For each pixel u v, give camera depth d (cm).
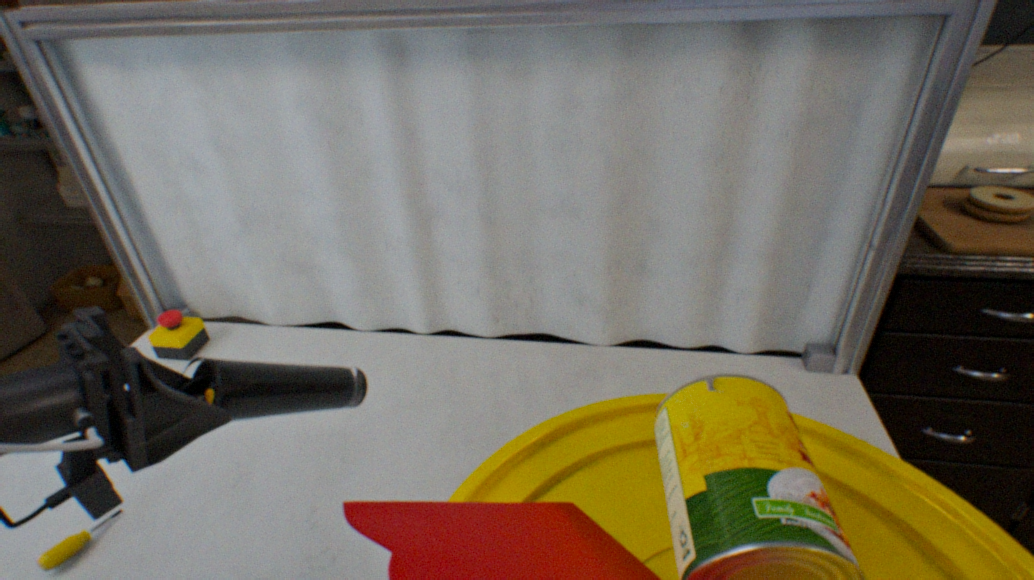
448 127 87.3
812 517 23.5
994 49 133.7
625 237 92.5
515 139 87.0
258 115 91.2
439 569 19.0
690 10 68.6
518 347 104.3
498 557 21.6
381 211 97.8
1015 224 103.5
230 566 70.1
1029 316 101.5
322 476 81.2
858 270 86.2
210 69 87.9
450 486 78.7
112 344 48.0
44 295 271.3
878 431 83.5
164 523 75.8
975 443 122.0
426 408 91.9
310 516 75.6
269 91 88.7
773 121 79.0
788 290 93.2
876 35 71.8
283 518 75.6
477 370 99.3
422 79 84.4
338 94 87.3
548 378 96.7
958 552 28.6
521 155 88.3
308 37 82.9
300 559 70.4
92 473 45.1
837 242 87.0
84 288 277.6
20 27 83.6
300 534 73.4
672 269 94.6
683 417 29.7
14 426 39.1
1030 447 120.3
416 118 87.9
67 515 77.6
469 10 73.4
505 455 34.2
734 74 76.2
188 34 80.0
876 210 81.2
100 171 98.2
